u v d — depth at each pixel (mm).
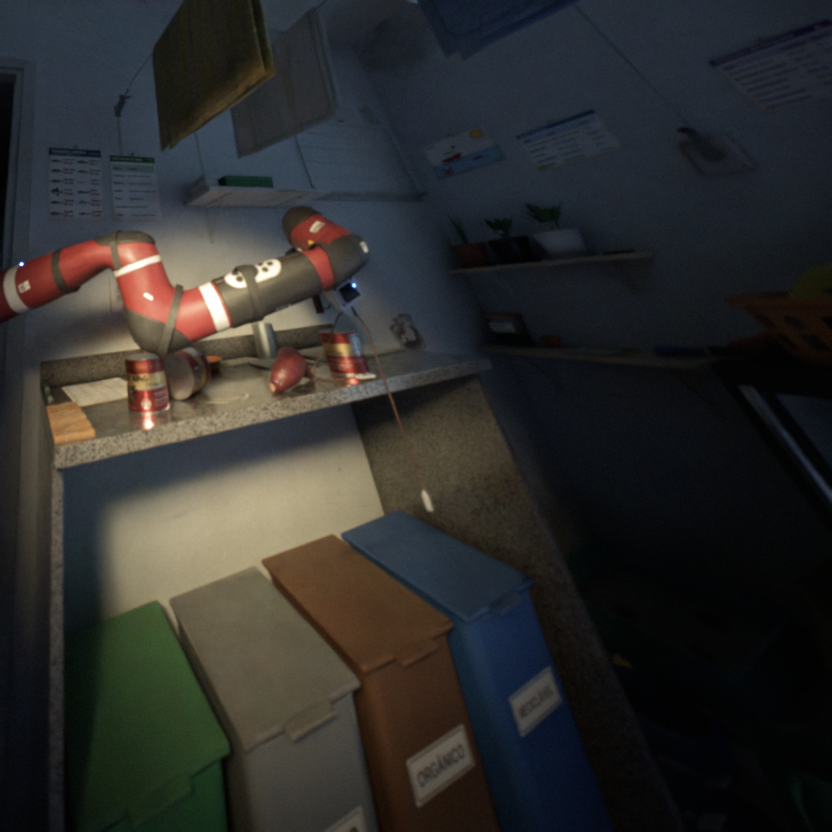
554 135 1433
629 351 1196
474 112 1700
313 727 543
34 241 1149
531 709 664
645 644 926
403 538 913
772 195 1011
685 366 1013
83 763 519
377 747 596
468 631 693
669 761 707
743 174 1054
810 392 736
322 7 2026
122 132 1457
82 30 1654
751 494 1020
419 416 1014
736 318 1054
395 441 1075
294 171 1661
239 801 542
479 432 882
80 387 928
